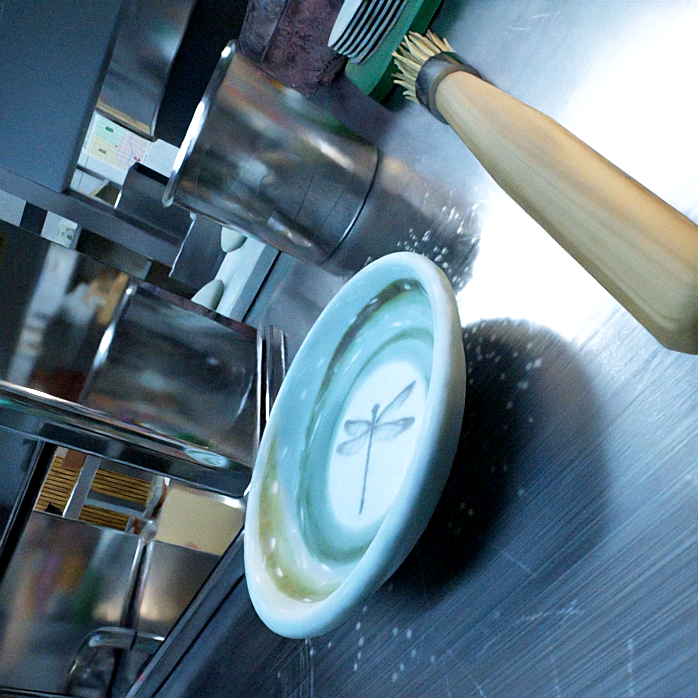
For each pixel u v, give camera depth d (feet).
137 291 0.788
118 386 0.602
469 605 0.315
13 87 1.829
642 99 0.353
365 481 0.427
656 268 0.227
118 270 0.807
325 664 0.426
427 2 0.857
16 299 0.629
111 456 0.567
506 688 0.271
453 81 0.508
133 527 6.389
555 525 0.284
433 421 0.290
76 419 0.541
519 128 0.364
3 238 0.715
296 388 0.562
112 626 0.886
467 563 0.330
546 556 0.281
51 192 2.044
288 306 1.003
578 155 0.310
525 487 0.313
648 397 0.264
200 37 2.349
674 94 0.329
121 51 2.320
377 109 0.983
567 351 0.325
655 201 0.257
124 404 0.584
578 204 0.283
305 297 0.919
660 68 0.349
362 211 0.818
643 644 0.222
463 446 0.379
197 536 0.784
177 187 0.775
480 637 0.299
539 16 0.537
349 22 0.948
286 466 0.538
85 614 0.958
